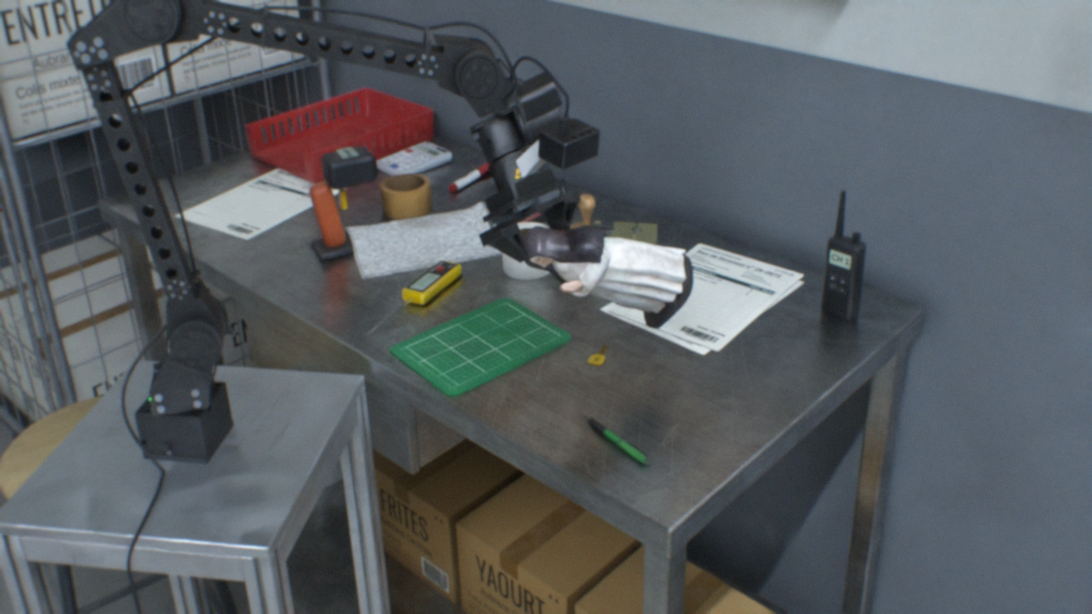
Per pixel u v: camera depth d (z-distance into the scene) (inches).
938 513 72.74
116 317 101.57
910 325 65.56
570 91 84.08
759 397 58.56
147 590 99.21
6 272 110.46
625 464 53.66
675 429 56.16
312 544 91.65
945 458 70.91
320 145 94.10
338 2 101.73
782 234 74.25
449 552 82.98
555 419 57.22
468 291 70.12
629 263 54.71
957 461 70.33
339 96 97.90
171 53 93.41
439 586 85.91
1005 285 63.97
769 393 58.88
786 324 65.38
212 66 96.75
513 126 54.07
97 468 56.46
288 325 69.09
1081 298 61.00
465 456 88.03
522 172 53.77
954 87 62.18
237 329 106.73
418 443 64.79
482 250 75.01
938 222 65.69
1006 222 62.65
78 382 95.42
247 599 97.88
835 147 69.04
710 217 78.29
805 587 83.84
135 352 98.93
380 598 69.38
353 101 99.19
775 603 86.80
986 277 64.66
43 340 89.97
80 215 144.74
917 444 72.10
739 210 76.20
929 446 71.48
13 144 84.87
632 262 54.75
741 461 53.64
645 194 82.07
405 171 87.35
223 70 97.70
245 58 99.08
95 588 99.60
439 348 63.68
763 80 71.21
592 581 75.74
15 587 54.51
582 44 81.56
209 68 96.58
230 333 57.59
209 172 89.64
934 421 70.57
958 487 70.94
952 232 65.25
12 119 84.94
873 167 67.59
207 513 53.04
